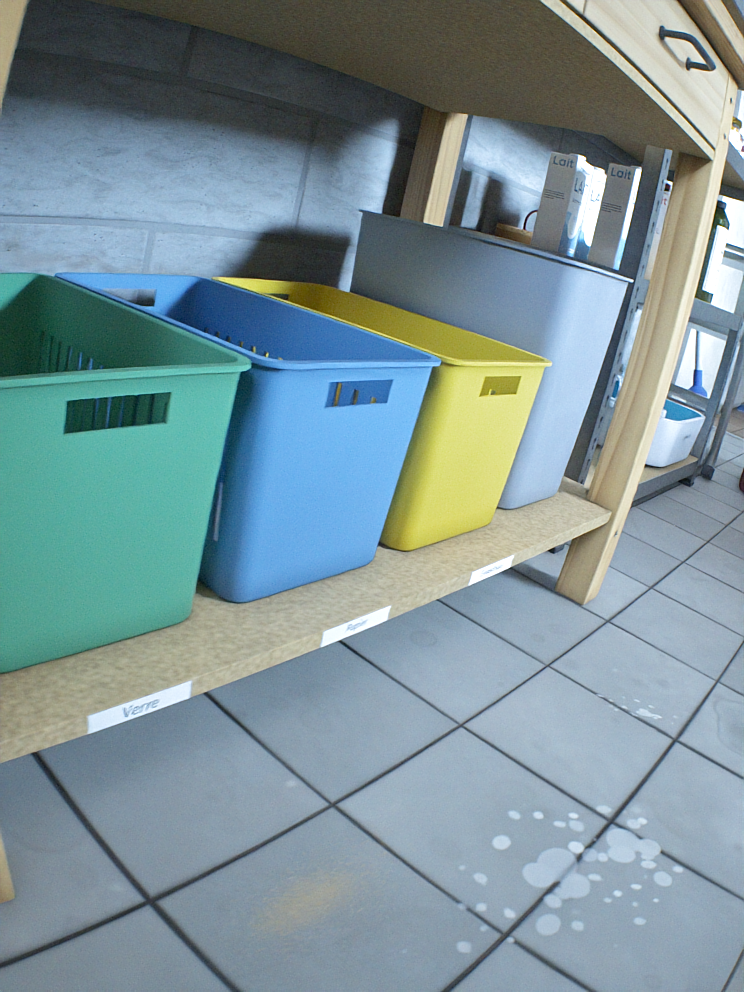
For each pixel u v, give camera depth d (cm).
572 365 88.1
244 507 55.5
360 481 63.6
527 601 106.0
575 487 109.0
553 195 119.8
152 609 51.8
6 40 22.5
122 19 72.0
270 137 97.3
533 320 83.6
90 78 73.5
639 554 132.9
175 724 66.5
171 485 48.1
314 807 60.4
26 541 41.1
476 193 137.2
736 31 66.9
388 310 94.7
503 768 70.1
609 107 74.2
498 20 53.0
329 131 104.4
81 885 46.1
